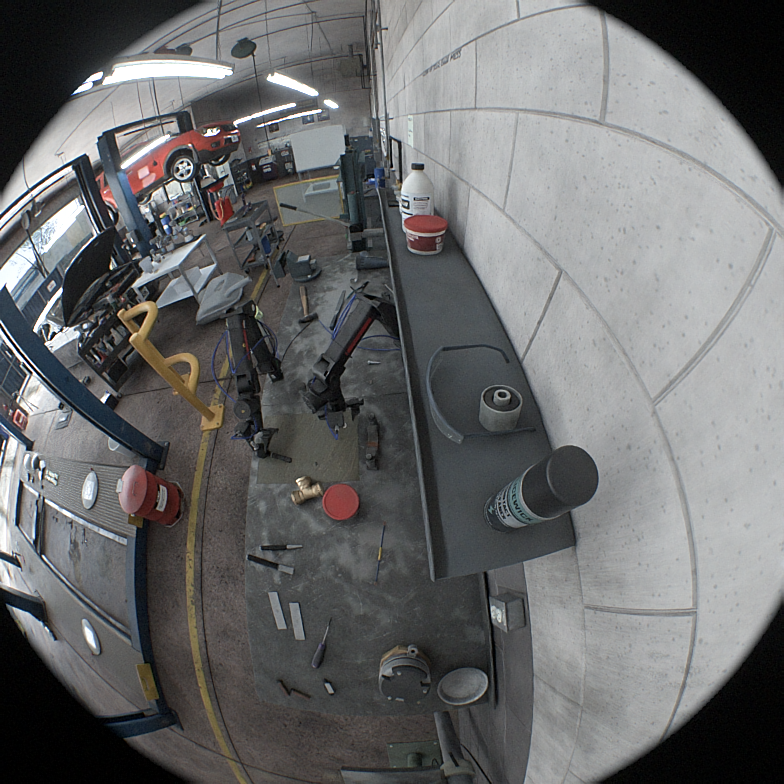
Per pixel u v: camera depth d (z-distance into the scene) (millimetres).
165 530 1491
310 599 650
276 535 762
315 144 3937
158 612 1083
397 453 913
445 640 569
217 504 1647
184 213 5681
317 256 3418
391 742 672
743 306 58
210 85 2301
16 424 1753
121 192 2068
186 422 2037
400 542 751
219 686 822
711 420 100
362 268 1508
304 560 721
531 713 221
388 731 741
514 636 409
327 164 4404
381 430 962
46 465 1477
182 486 1709
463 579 676
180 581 1281
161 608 1112
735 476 70
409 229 581
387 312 753
